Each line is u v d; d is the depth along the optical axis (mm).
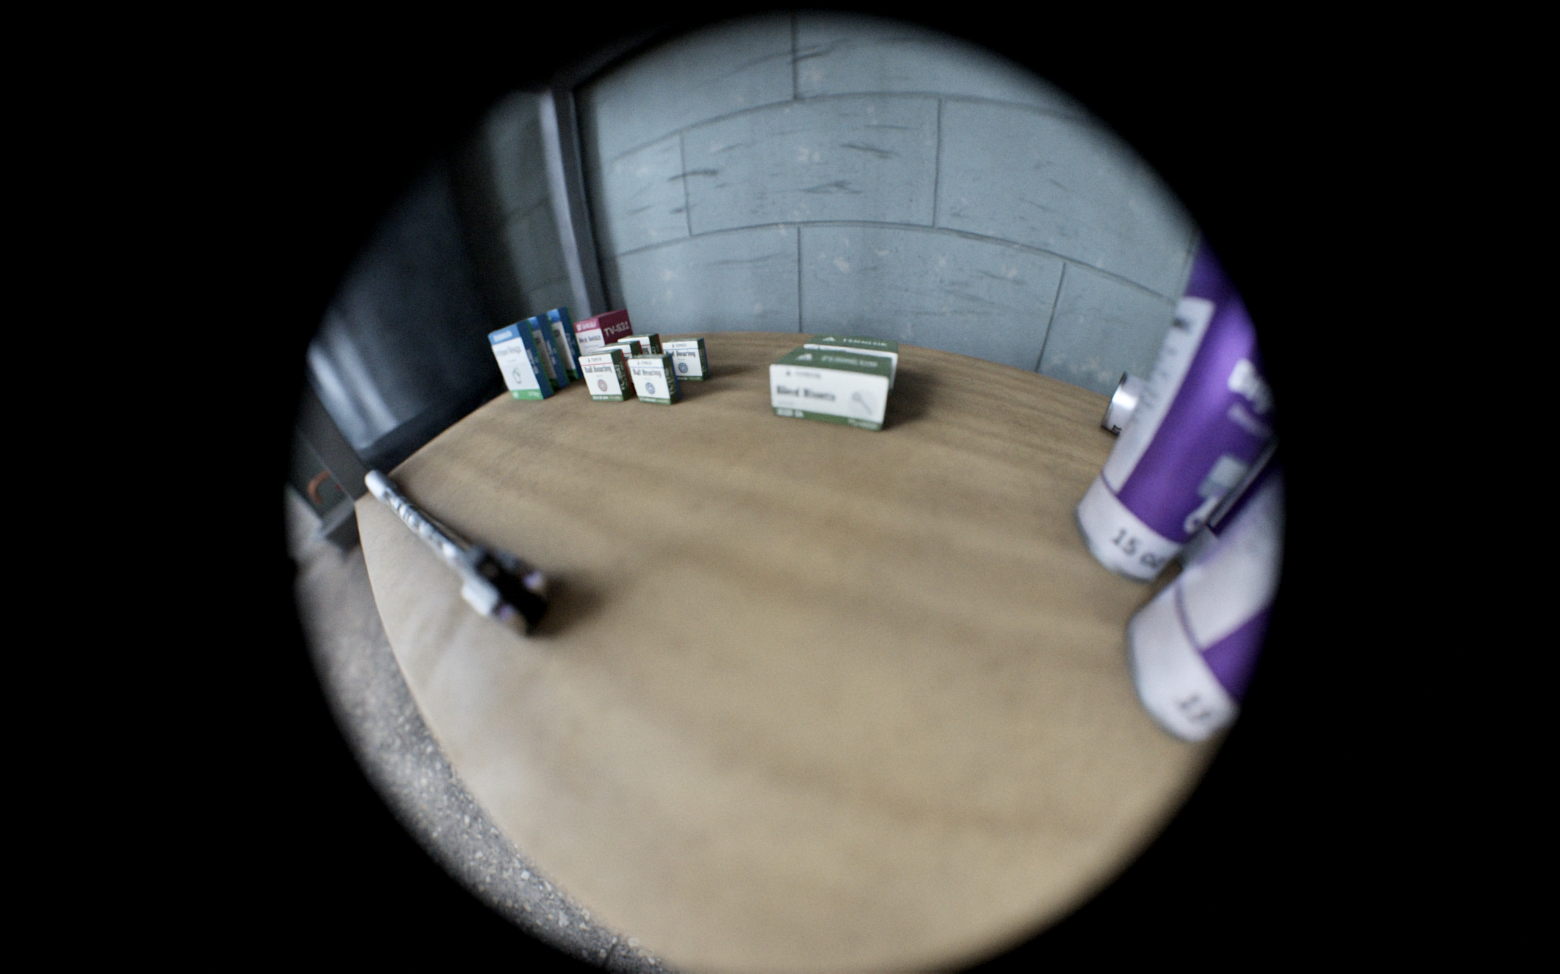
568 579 123
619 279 508
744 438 208
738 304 488
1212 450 56
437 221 271
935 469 177
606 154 319
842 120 237
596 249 468
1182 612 57
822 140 265
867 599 115
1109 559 111
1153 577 97
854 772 70
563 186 321
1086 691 74
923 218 305
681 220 400
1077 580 110
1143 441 87
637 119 269
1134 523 95
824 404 212
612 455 201
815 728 81
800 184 321
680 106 250
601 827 54
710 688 91
